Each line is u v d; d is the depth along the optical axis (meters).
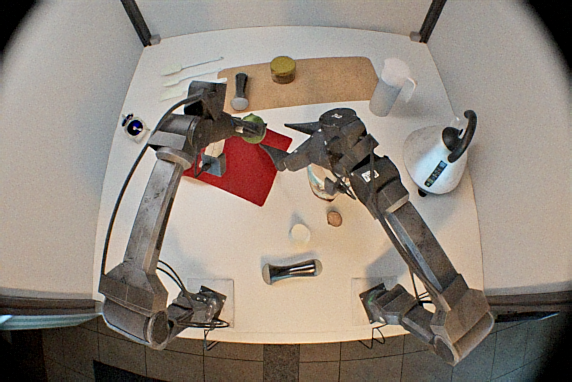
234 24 1.014
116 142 0.884
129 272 0.312
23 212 0.458
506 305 0.540
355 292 0.719
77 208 0.691
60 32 0.495
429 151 0.708
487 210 0.721
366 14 0.940
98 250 0.770
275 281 0.705
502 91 0.588
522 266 0.531
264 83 0.930
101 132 0.810
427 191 0.806
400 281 0.730
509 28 0.473
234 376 1.393
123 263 0.316
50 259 0.549
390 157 0.842
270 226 0.786
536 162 0.486
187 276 0.748
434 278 0.317
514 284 0.555
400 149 0.850
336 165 0.437
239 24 1.016
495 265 0.659
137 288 0.305
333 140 0.396
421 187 0.782
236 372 1.401
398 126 0.875
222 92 0.428
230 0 0.885
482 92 0.691
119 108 0.912
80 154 0.701
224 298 0.718
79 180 0.702
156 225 0.334
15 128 0.413
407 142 0.802
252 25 1.025
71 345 1.406
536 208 0.491
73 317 1.146
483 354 1.341
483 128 0.718
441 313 0.310
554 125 0.400
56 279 0.562
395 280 0.724
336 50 0.981
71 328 1.447
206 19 0.971
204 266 0.756
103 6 0.658
